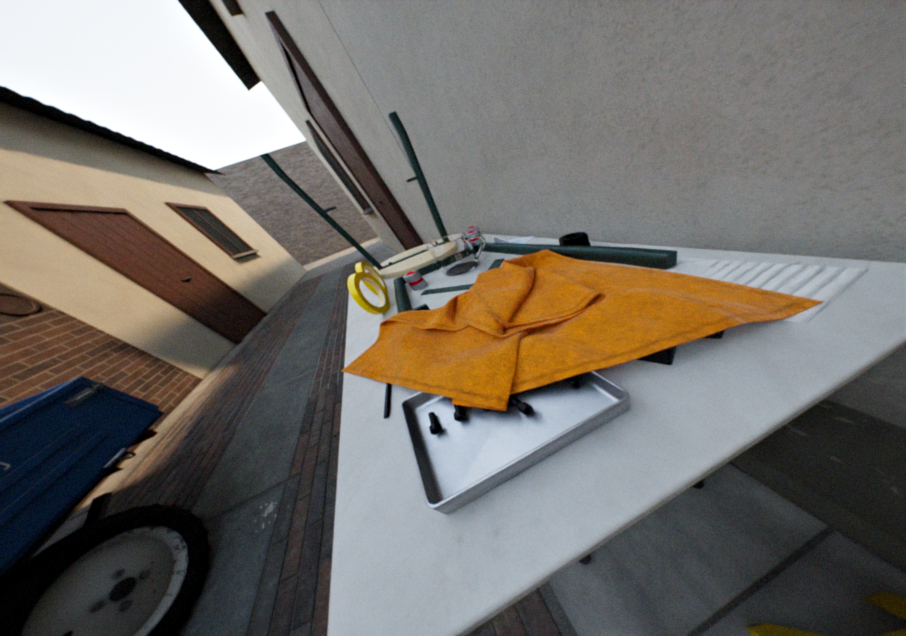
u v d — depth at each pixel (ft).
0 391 4.284
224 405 5.652
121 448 2.521
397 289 1.722
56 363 5.108
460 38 1.431
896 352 0.833
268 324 11.032
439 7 1.410
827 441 1.221
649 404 0.546
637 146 1.058
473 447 0.587
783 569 1.473
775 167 0.784
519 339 0.784
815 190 0.750
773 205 0.843
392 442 0.684
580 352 0.662
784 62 0.654
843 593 1.347
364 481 0.610
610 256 1.149
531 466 0.515
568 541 0.400
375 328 1.420
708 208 0.997
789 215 0.827
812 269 0.728
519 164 1.711
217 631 2.099
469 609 0.371
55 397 2.362
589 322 0.739
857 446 1.124
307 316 10.038
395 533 0.490
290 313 11.503
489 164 1.989
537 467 0.509
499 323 0.912
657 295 0.738
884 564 1.381
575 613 1.578
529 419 0.603
